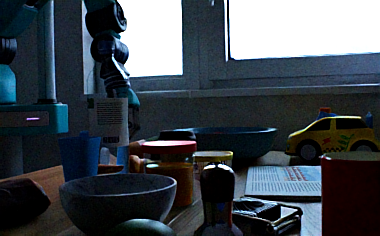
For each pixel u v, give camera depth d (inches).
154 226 12.04
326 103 55.10
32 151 70.02
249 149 37.72
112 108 29.81
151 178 19.91
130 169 34.52
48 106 41.79
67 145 26.29
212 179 14.99
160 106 62.41
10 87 42.82
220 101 59.56
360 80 57.27
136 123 36.23
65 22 66.87
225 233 14.96
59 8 67.12
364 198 14.22
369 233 14.23
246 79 62.21
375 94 53.15
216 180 14.95
